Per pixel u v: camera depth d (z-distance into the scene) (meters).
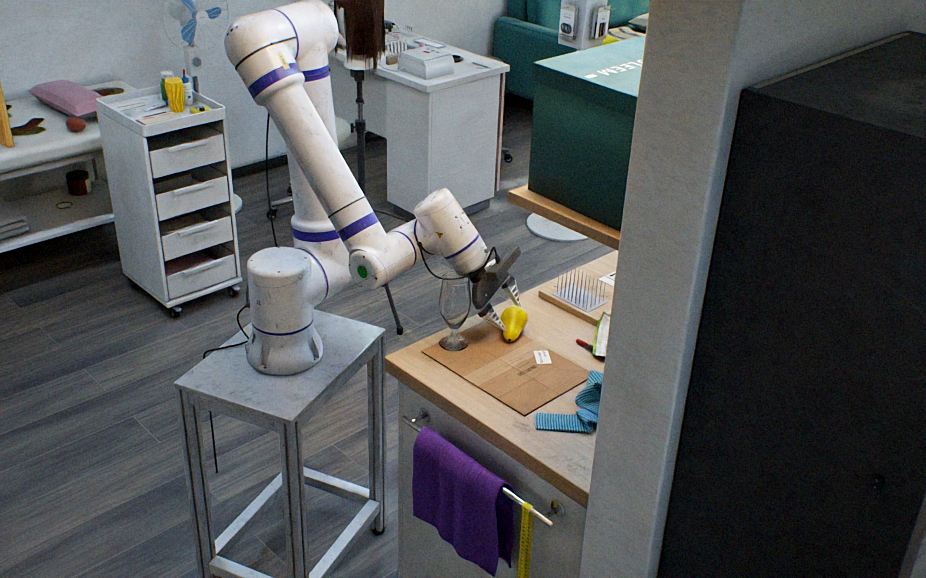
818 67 1.478
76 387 3.696
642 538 1.782
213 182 4.000
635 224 1.558
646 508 1.749
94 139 4.110
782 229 1.405
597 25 4.437
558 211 1.726
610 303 2.509
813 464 1.496
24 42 4.428
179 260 4.265
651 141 1.484
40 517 3.092
